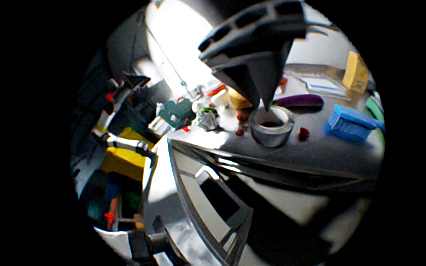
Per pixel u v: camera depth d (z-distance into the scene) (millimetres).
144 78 184
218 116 337
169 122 407
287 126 127
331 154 92
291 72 370
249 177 916
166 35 307
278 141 145
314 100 149
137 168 864
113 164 559
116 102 160
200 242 102
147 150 389
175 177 274
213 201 665
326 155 98
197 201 925
